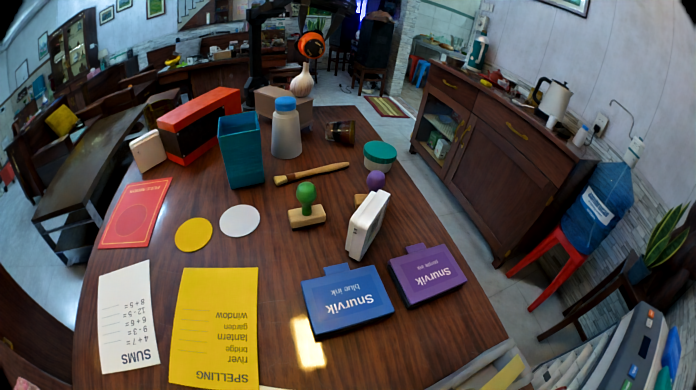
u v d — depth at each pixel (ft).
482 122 3.837
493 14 3.979
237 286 0.839
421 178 5.745
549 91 2.799
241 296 0.813
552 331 2.688
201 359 0.607
